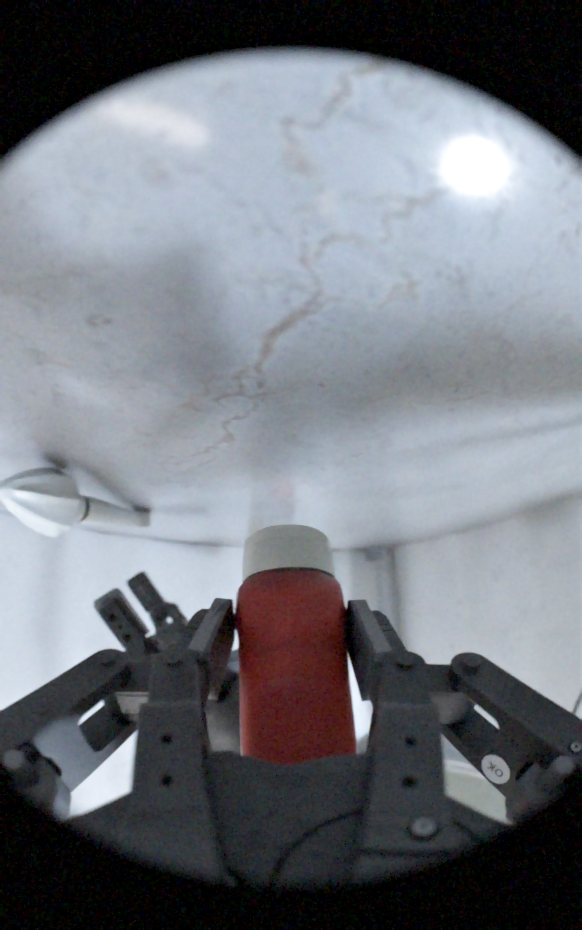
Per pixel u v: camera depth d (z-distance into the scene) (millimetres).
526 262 51
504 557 525
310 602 94
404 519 391
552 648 366
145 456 162
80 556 382
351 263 61
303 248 57
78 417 116
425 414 133
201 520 332
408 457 182
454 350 90
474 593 570
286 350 92
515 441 163
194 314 75
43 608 319
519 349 85
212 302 71
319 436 151
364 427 144
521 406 122
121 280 59
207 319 77
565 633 356
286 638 84
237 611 99
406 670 58
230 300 72
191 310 73
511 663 430
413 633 672
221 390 111
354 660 85
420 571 706
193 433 141
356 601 100
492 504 356
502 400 118
